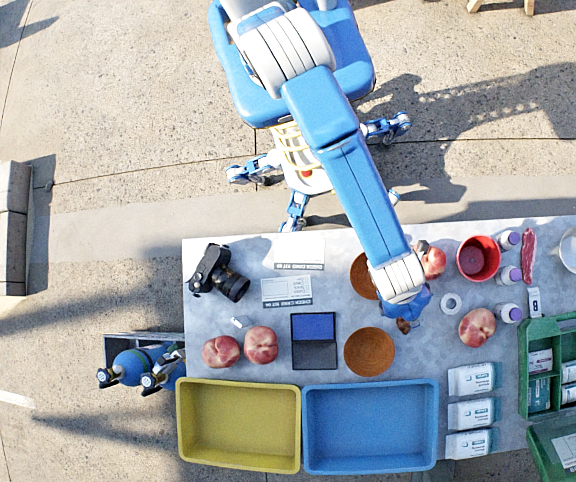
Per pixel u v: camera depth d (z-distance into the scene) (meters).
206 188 1.951
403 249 0.577
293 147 1.465
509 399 0.901
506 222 0.955
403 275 0.596
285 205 1.856
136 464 1.887
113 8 2.257
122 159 2.081
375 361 0.981
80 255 2.080
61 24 2.362
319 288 1.046
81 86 2.223
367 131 1.549
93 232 2.075
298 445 0.929
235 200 1.911
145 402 1.909
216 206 1.929
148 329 1.943
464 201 1.681
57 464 2.002
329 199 1.815
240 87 0.885
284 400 1.030
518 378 0.898
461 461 1.548
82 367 2.012
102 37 2.239
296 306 1.054
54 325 2.081
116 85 2.156
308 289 1.051
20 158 2.281
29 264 2.167
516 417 0.889
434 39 1.780
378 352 0.987
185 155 1.997
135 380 1.413
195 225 1.943
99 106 2.166
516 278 0.823
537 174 1.610
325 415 1.003
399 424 0.958
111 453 1.926
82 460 1.963
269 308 1.069
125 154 2.081
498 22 1.710
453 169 1.705
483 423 0.874
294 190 1.580
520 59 1.670
